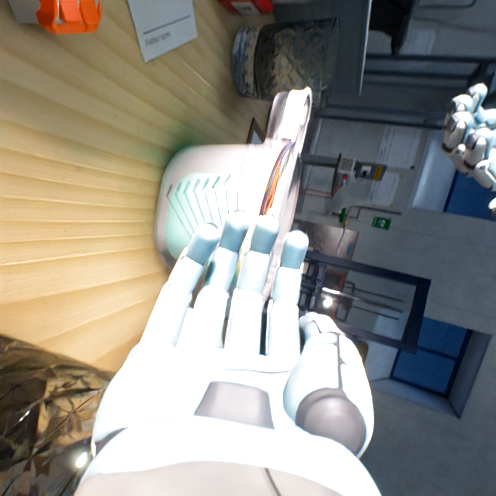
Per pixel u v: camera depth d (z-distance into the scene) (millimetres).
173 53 222
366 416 75
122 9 172
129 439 52
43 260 165
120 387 69
